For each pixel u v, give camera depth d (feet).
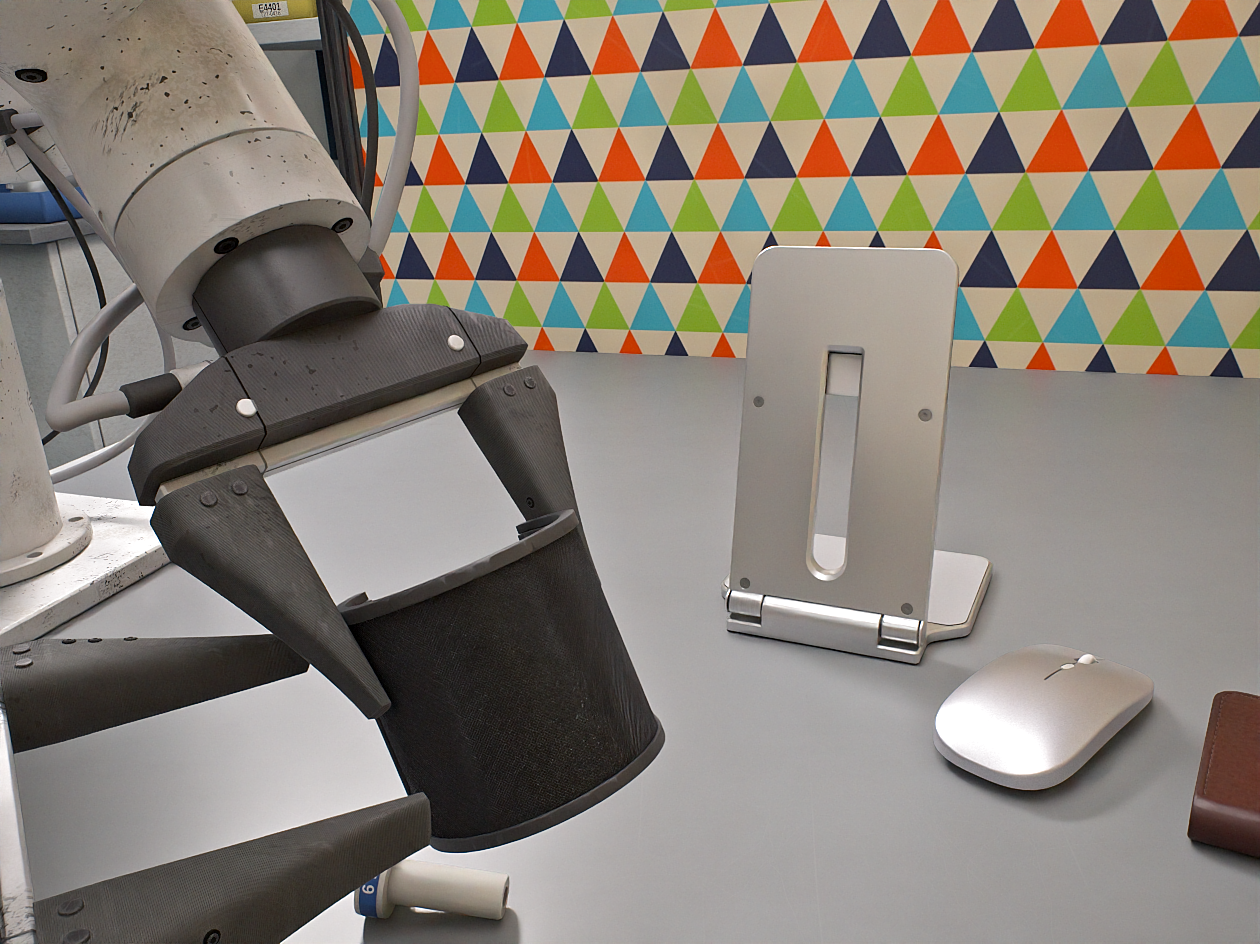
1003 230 3.144
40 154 1.880
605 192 3.537
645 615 1.907
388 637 0.983
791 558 1.780
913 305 1.662
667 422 2.952
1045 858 1.279
